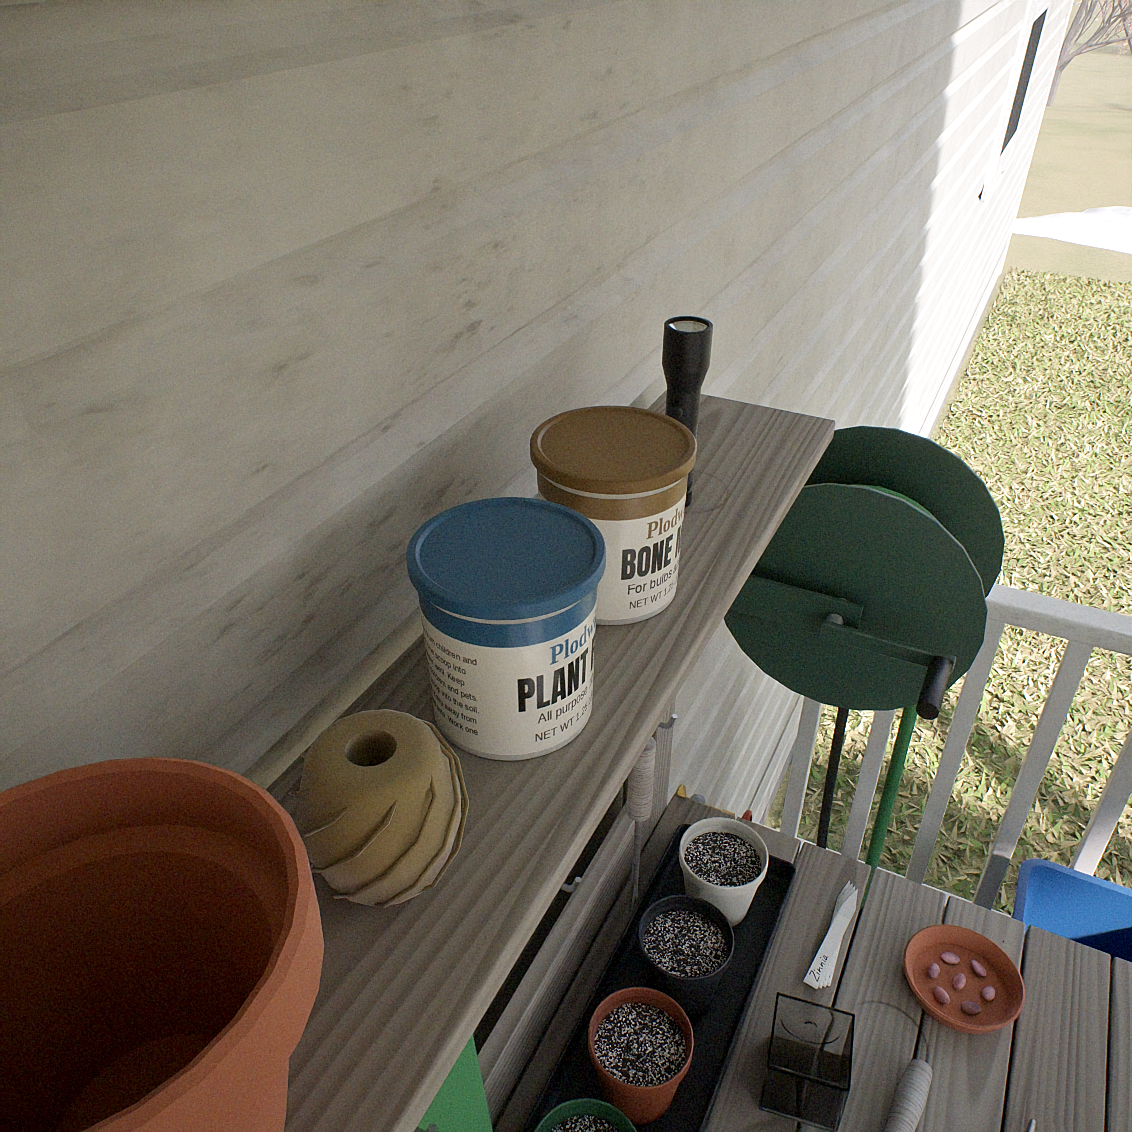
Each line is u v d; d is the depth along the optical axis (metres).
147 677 0.469
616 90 0.755
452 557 0.525
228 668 0.519
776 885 1.181
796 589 1.260
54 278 0.373
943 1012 1.048
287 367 0.501
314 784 0.441
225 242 0.443
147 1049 0.412
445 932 0.466
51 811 0.368
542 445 0.632
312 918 0.326
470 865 0.498
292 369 0.504
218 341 0.462
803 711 1.905
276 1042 0.302
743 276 1.225
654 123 0.858
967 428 4.877
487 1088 0.908
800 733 1.937
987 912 1.156
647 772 0.966
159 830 0.385
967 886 2.641
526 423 0.763
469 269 0.632
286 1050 0.309
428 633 0.532
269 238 0.466
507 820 0.522
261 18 0.443
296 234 0.481
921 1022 1.110
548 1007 1.024
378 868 0.444
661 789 1.238
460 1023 0.430
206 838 0.382
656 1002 0.973
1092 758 3.033
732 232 1.110
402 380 0.595
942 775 1.834
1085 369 5.501
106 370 0.414
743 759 2.154
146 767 0.369
